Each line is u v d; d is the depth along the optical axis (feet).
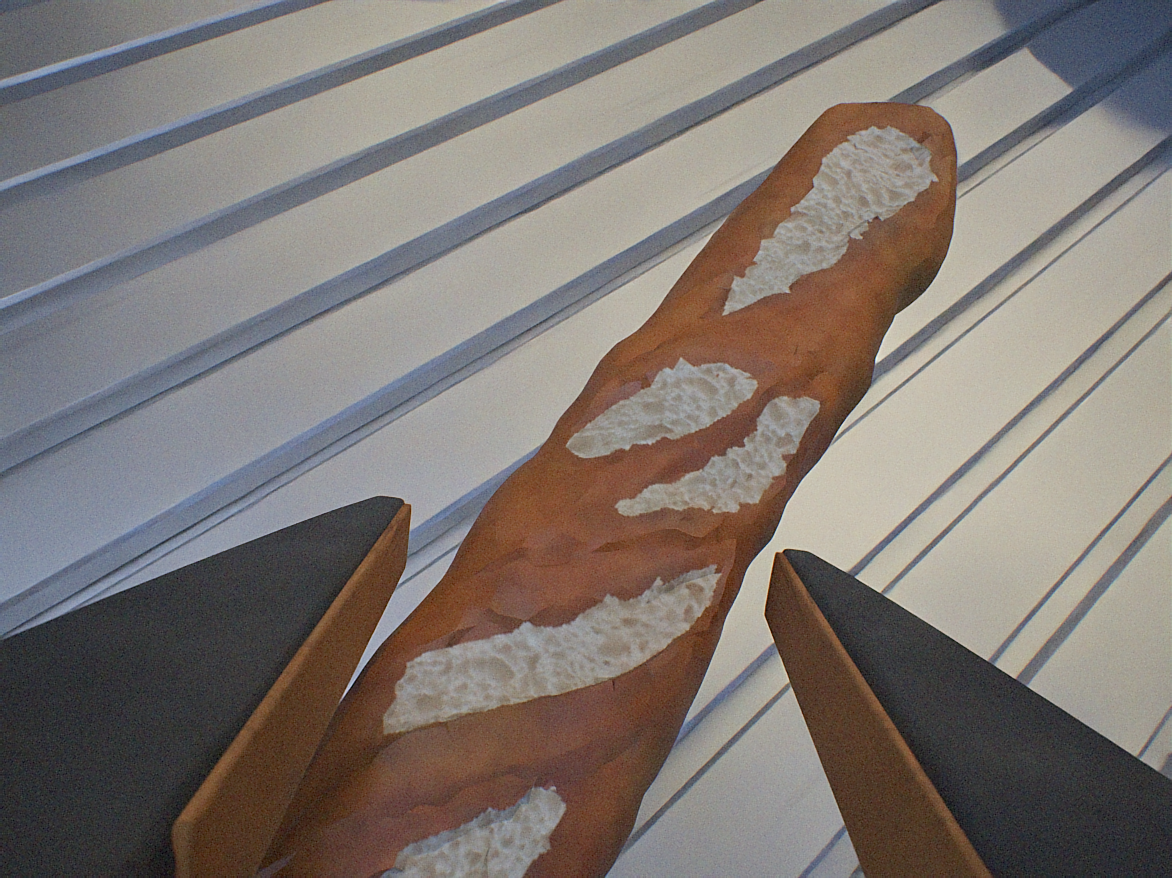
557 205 1.103
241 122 1.125
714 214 1.176
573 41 1.272
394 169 1.087
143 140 1.051
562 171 1.140
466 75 1.197
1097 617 0.930
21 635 0.299
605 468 0.482
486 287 1.018
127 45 1.121
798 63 1.371
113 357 0.892
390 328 0.966
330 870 0.379
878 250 0.587
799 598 0.444
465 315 0.992
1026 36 1.541
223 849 0.250
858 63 1.360
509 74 1.212
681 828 0.755
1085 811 0.277
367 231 1.030
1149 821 0.277
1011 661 0.933
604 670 0.436
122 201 0.993
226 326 0.933
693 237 1.171
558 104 1.198
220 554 0.388
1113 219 1.269
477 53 1.223
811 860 0.760
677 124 1.251
